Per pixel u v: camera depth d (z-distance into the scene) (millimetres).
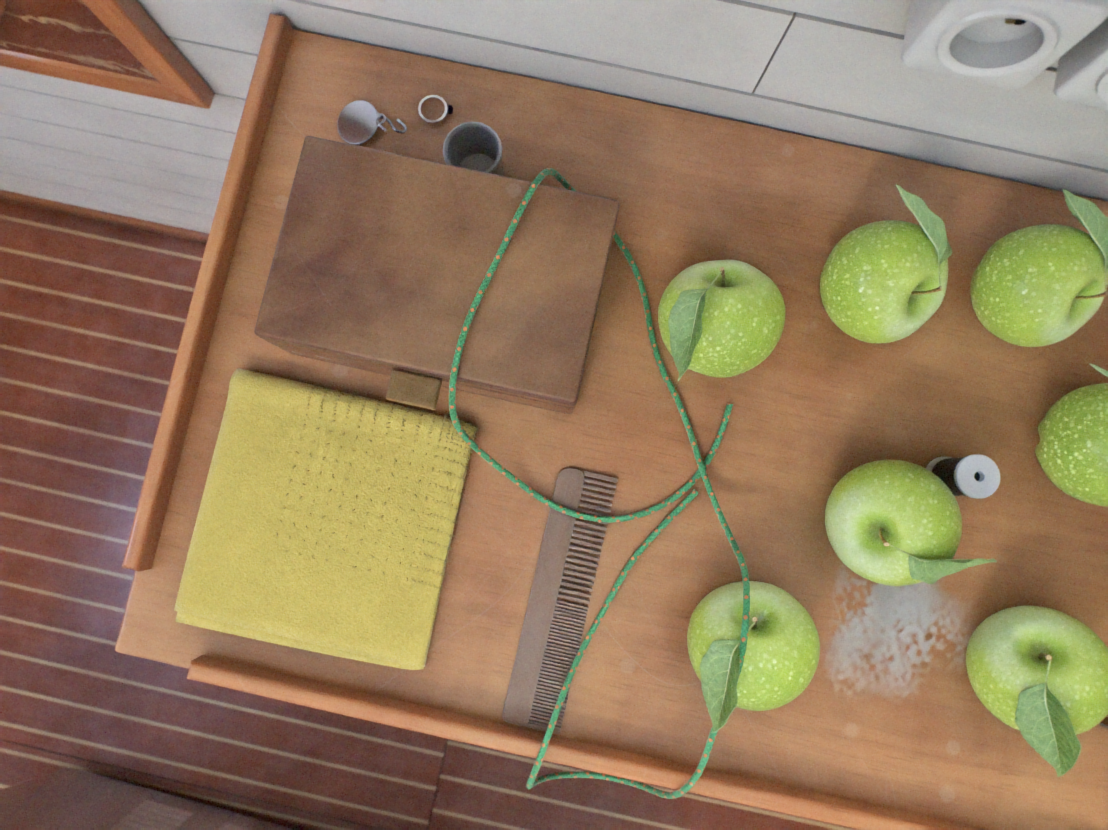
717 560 509
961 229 529
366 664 503
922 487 442
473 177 460
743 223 529
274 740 1232
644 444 516
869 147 537
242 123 514
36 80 747
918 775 497
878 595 506
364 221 457
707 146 534
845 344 522
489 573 508
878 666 503
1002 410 518
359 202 458
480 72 539
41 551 1258
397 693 501
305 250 455
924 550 437
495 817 1223
